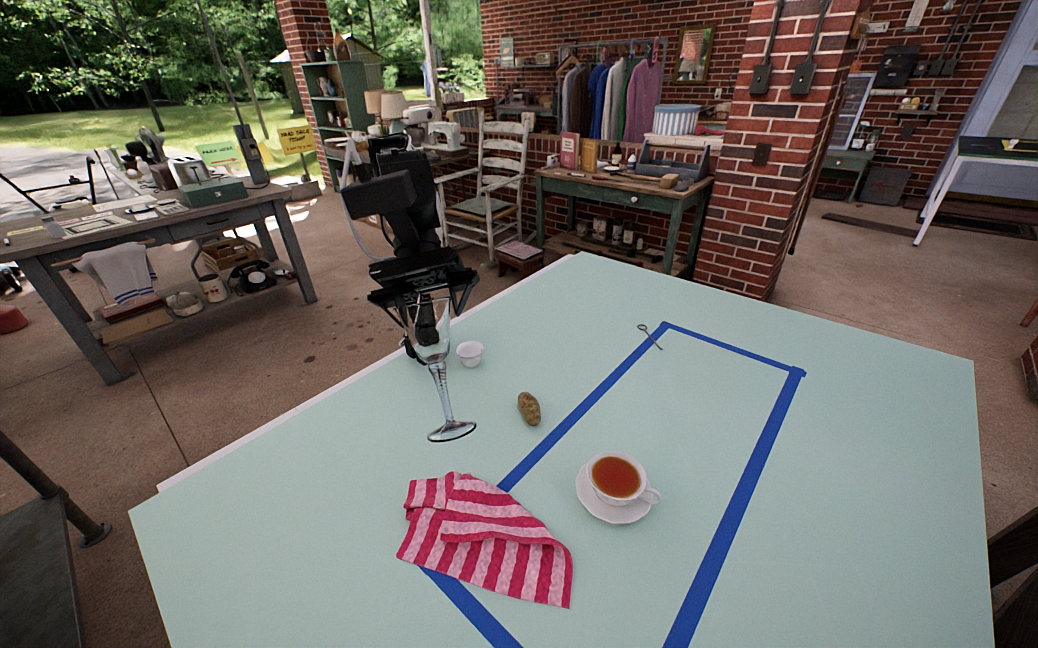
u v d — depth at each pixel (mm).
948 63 3709
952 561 646
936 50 3755
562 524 723
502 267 3144
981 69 3632
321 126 5143
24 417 2049
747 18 4557
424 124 3845
